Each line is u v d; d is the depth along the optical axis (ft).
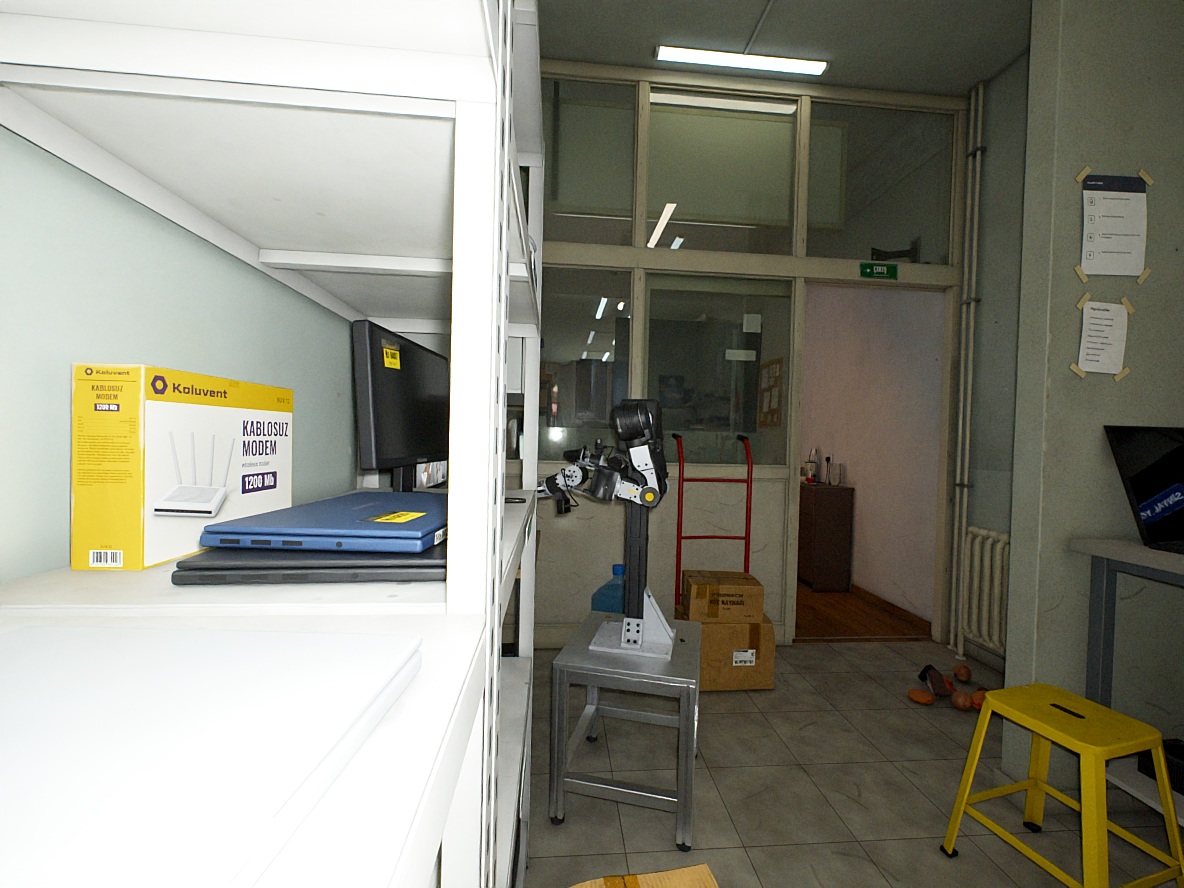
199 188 1.980
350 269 2.712
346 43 1.222
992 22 7.472
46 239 1.600
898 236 10.915
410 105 1.313
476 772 1.301
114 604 1.284
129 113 1.517
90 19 1.169
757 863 4.339
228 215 2.225
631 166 8.866
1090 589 4.832
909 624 10.230
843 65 8.394
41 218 1.583
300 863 0.529
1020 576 5.154
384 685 0.778
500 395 1.342
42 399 1.599
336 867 0.526
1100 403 4.991
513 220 2.203
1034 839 4.682
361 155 1.715
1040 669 4.993
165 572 1.577
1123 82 4.941
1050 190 4.932
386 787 0.646
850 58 8.238
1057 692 4.429
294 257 2.635
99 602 1.295
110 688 0.726
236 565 1.443
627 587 5.167
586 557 8.742
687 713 4.434
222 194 2.026
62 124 1.576
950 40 7.822
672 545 8.876
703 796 5.139
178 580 1.422
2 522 1.491
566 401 9.327
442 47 1.227
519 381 4.681
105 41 1.179
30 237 1.552
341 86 1.228
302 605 1.323
